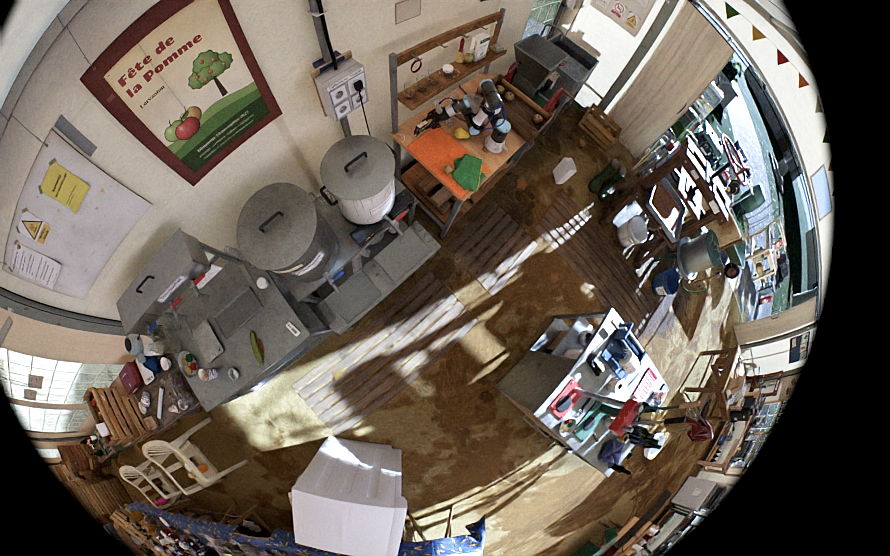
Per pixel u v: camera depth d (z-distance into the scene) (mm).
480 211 2350
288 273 1125
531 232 2267
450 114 1442
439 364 1869
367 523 722
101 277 710
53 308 404
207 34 571
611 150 2638
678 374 1499
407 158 2444
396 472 1179
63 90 249
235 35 651
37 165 237
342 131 1520
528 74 1842
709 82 1105
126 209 697
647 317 1863
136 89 490
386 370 1857
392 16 1077
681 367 1525
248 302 1278
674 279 1793
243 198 1289
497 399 1728
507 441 1557
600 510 888
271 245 1019
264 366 1150
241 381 1104
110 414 727
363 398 1763
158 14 392
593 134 2642
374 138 1255
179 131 732
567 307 1993
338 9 869
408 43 1303
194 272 891
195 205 1045
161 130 664
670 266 2046
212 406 1018
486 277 2134
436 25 1319
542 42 1699
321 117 1310
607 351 1113
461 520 1192
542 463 1408
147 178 739
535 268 2142
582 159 2573
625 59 1947
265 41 774
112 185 588
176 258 834
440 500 1328
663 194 1707
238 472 1342
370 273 1778
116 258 764
